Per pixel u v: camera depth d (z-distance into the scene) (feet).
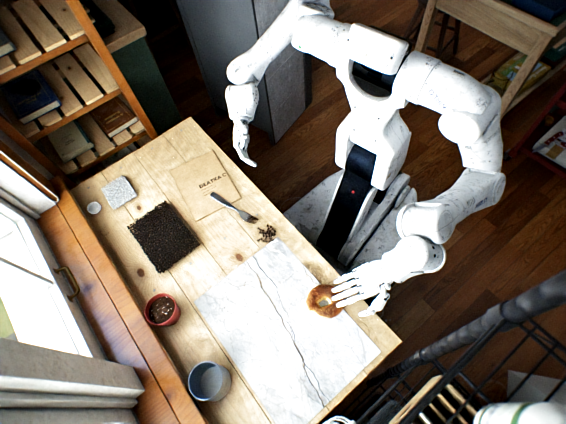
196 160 4.303
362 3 9.705
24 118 3.954
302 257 3.625
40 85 4.154
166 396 2.897
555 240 6.190
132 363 3.036
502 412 1.135
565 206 6.470
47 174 4.443
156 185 4.194
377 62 2.557
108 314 3.253
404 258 2.626
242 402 3.052
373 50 2.545
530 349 5.431
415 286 6.003
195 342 3.315
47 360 1.989
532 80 6.867
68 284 3.444
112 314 3.249
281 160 7.459
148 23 9.801
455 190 2.957
